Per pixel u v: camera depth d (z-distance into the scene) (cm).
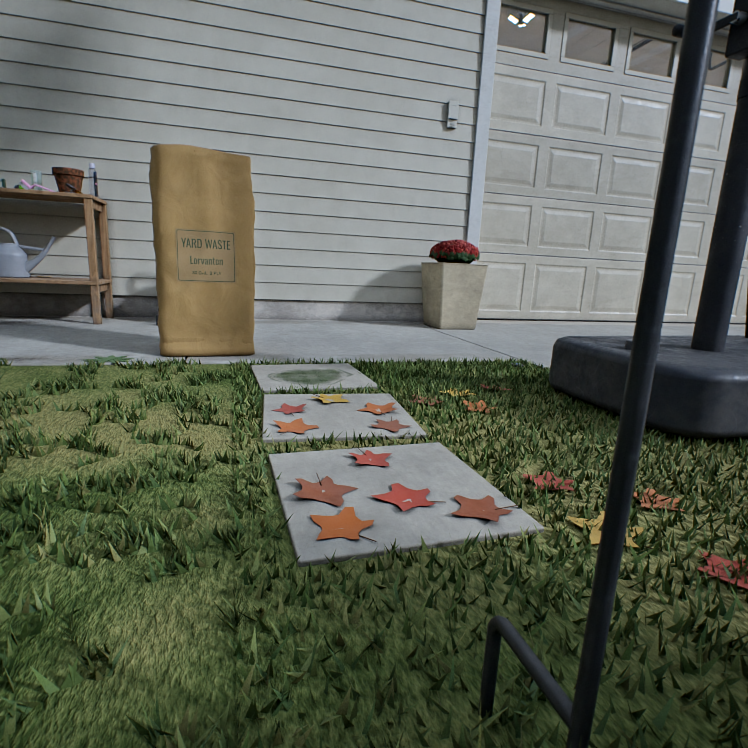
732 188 139.9
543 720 44.8
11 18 267.2
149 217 306.2
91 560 64.5
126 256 307.5
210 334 200.6
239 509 78.2
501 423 125.2
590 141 400.7
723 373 117.3
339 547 69.0
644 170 420.5
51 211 291.5
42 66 275.5
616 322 447.3
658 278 25.6
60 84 279.1
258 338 255.5
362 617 56.8
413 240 355.9
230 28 295.6
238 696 45.7
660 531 77.5
